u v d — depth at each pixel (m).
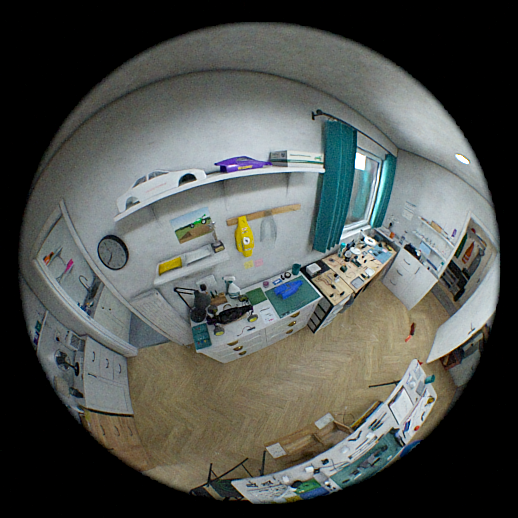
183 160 0.509
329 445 0.397
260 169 0.522
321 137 0.671
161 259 0.777
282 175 0.788
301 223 1.115
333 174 0.771
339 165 0.698
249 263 1.141
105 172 0.297
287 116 0.519
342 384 1.005
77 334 0.517
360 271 1.349
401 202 1.398
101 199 0.362
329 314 1.219
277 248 1.174
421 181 0.845
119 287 0.698
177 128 0.380
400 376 0.740
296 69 0.193
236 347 1.073
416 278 1.245
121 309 1.539
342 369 1.150
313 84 0.319
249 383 1.185
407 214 1.366
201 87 0.252
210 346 0.876
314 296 1.145
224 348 1.010
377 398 0.678
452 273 1.072
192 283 1.010
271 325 1.044
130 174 0.401
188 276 0.955
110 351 0.906
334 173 0.761
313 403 0.912
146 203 0.398
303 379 1.163
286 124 0.557
